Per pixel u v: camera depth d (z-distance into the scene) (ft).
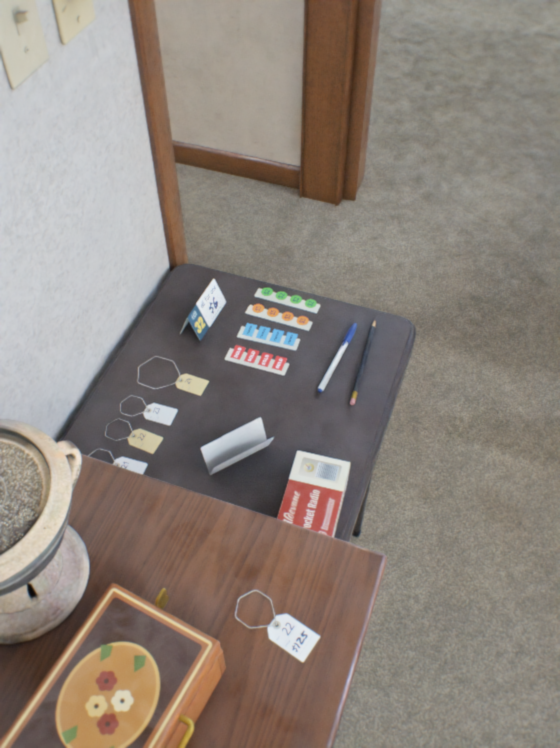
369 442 3.210
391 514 5.531
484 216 7.767
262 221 7.745
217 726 1.991
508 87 9.468
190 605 2.212
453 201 7.945
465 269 7.245
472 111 9.099
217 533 2.365
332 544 2.337
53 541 1.864
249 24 6.859
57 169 2.761
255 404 3.349
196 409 3.334
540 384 6.312
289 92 7.262
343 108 6.974
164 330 3.648
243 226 7.701
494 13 10.839
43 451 1.948
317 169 7.652
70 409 3.386
